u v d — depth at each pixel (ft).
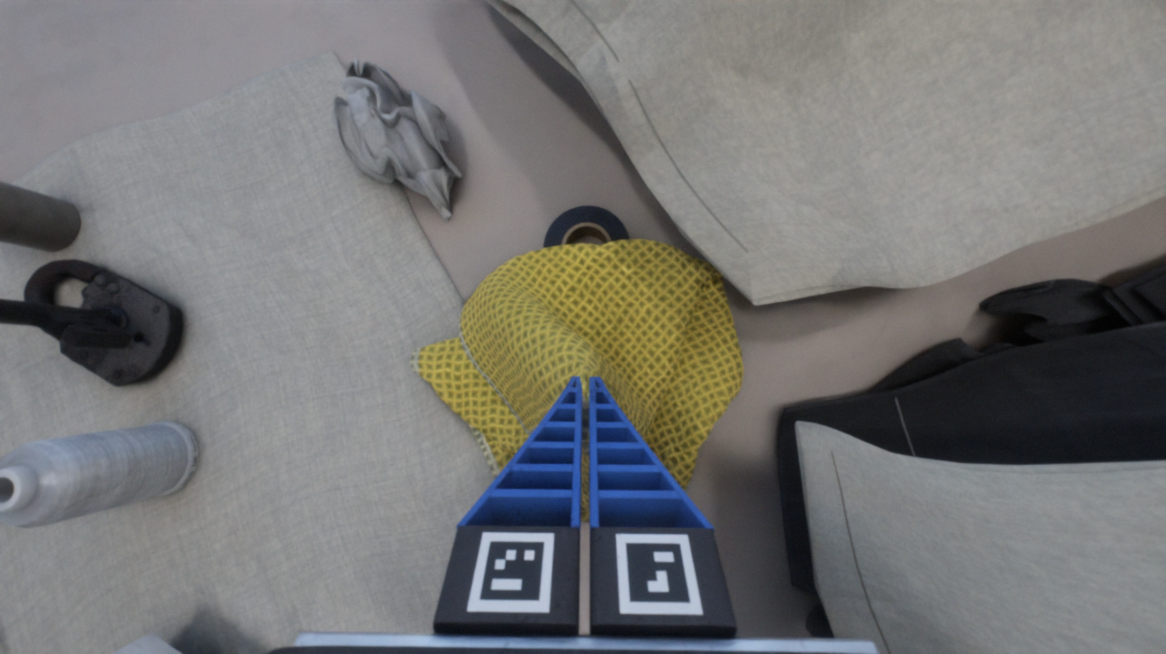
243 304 0.947
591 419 0.481
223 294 0.952
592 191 0.936
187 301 0.955
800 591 0.832
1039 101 0.529
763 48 0.548
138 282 0.965
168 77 1.018
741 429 0.869
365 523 0.885
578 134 0.951
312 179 0.966
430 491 0.885
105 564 0.904
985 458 0.651
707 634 0.317
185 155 0.991
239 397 0.926
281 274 0.950
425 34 0.995
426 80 0.983
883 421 0.740
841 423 0.762
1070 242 0.874
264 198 0.970
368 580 0.873
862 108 0.557
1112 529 0.441
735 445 0.866
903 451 0.704
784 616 0.829
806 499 0.632
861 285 0.615
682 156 0.612
